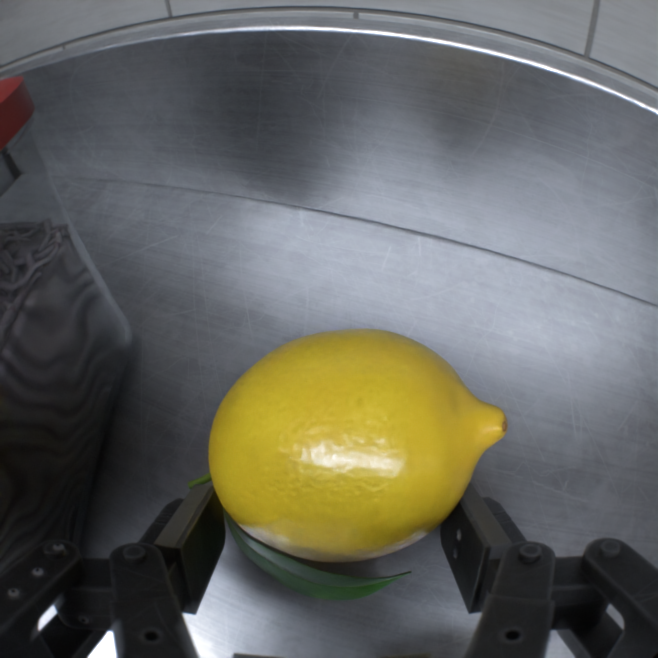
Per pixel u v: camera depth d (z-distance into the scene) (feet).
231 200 0.739
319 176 0.642
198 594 0.278
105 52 0.535
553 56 0.418
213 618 0.367
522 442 0.462
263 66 0.503
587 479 0.421
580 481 0.422
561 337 0.539
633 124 0.360
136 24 0.574
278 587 0.389
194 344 0.571
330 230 0.677
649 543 0.352
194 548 0.287
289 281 0.623
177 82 0.563
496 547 0.252
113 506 0.443
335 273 0.626
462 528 0.309
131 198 0.776
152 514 0.439
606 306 0.562
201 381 0.539
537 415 0.479
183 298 0.618
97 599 0.208
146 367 0.555
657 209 0.428
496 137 0.473
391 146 0.550
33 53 0.664
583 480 0.422
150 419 0.510
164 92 0.586
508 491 0.430
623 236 0.493
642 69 0.356
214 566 0.332
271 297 0.608
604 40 0.357
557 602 0.201
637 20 0.303
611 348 0.520
